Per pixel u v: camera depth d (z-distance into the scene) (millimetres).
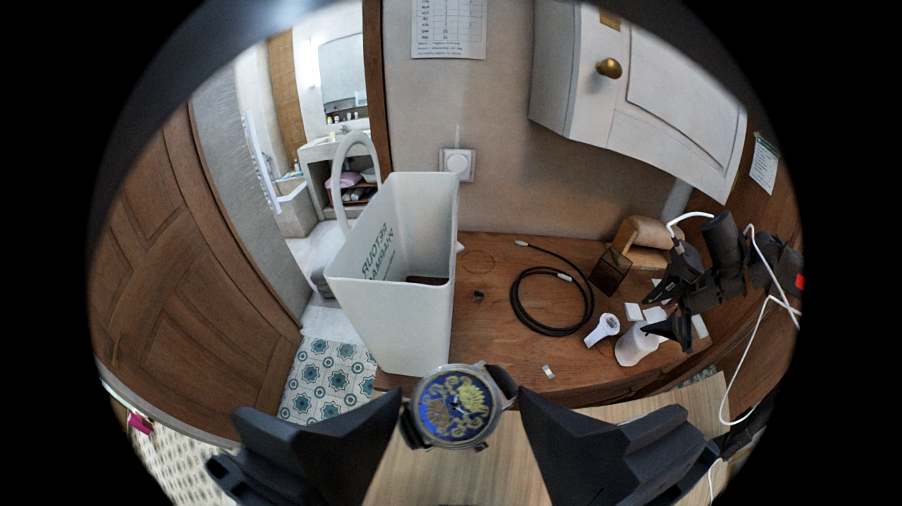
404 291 175
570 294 456
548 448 62
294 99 1741
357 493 50
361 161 2159
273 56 1203
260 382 801
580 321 404
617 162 424
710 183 204
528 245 564
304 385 1031
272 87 1520
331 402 983
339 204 191
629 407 234
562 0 112
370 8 213
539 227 600
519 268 515
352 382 1083
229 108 512
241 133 657
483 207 571
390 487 185
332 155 1726
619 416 228
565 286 473
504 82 343
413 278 494
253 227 899
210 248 568
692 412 171
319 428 56
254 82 1252
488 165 487
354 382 1084
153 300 267
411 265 479
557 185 503
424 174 331
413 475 201
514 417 259
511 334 393
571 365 338
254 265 881
